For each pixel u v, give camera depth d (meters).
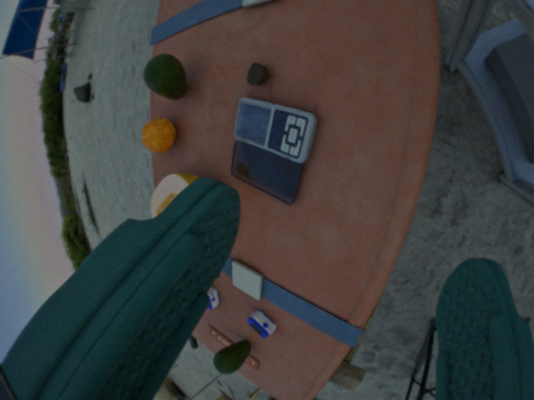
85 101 2.674
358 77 0.200
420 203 0.633
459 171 0.521
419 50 0.148
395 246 0.228
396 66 0.171
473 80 0.326
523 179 0.289
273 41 0.244
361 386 1.012
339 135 0.238
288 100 0.262
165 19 0.348
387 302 0.797
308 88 0.240
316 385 0.395
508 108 0.277
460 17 0.180
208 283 0.058
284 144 0.265
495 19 0.231
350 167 0.240
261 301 0.419
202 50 0.321
